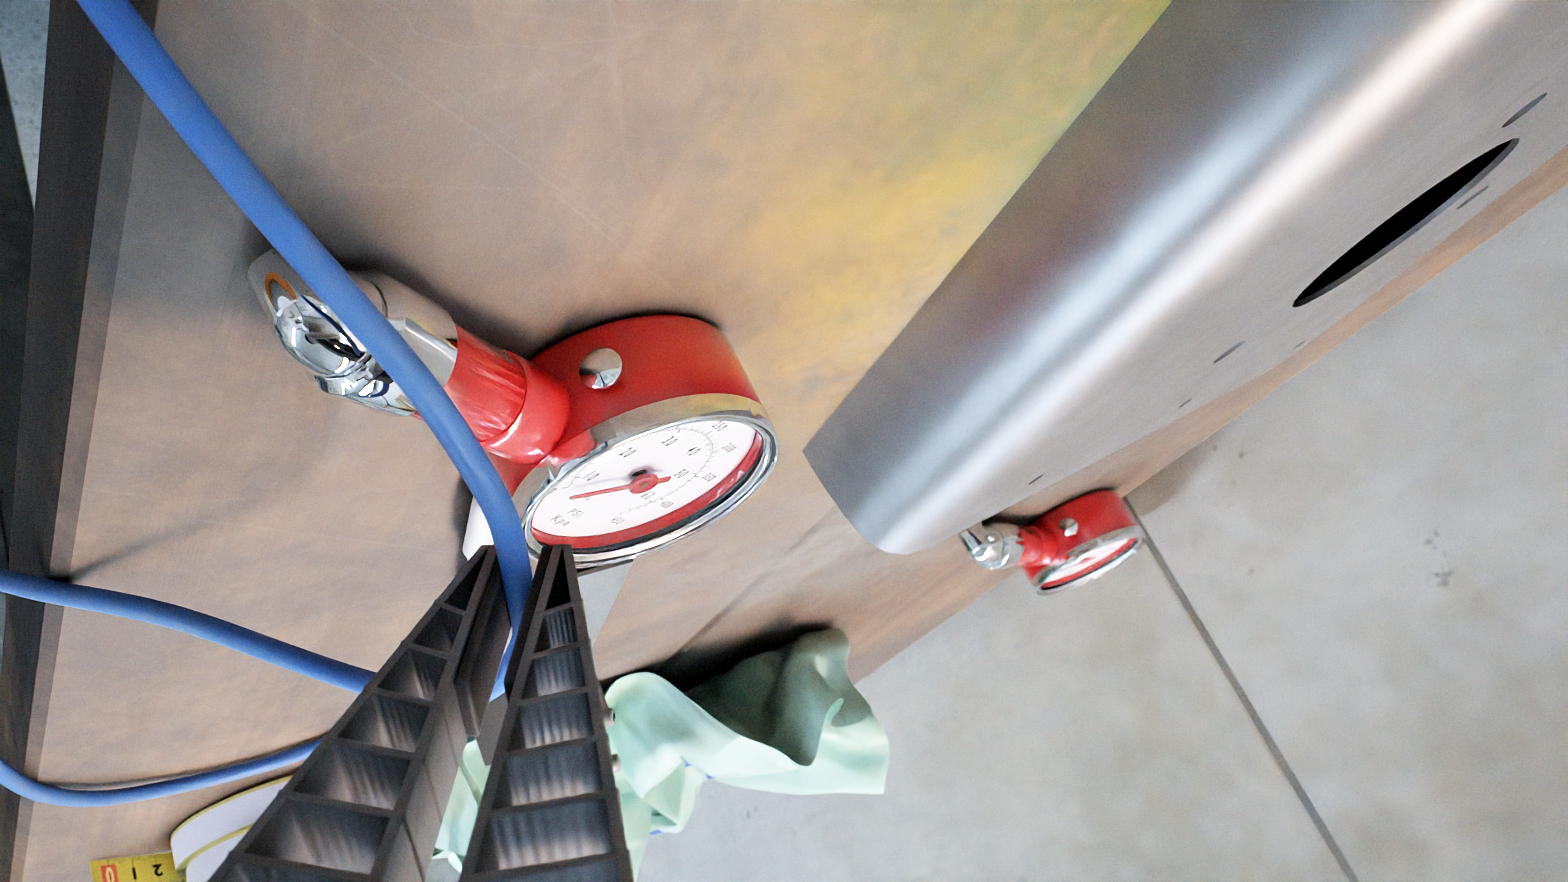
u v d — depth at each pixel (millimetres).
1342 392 533
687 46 176
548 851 146
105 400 192
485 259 201
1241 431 573
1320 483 545
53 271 194
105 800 346
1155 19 221
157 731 331
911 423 307
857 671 739
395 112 163
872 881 824
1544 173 413
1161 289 244
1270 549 568
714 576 425
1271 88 209
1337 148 212
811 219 234
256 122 154
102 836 394
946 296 283
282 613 295
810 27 183
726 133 198
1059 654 675
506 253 202
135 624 267
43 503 234
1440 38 192
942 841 765
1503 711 494
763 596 479
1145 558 623
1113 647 645
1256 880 591
